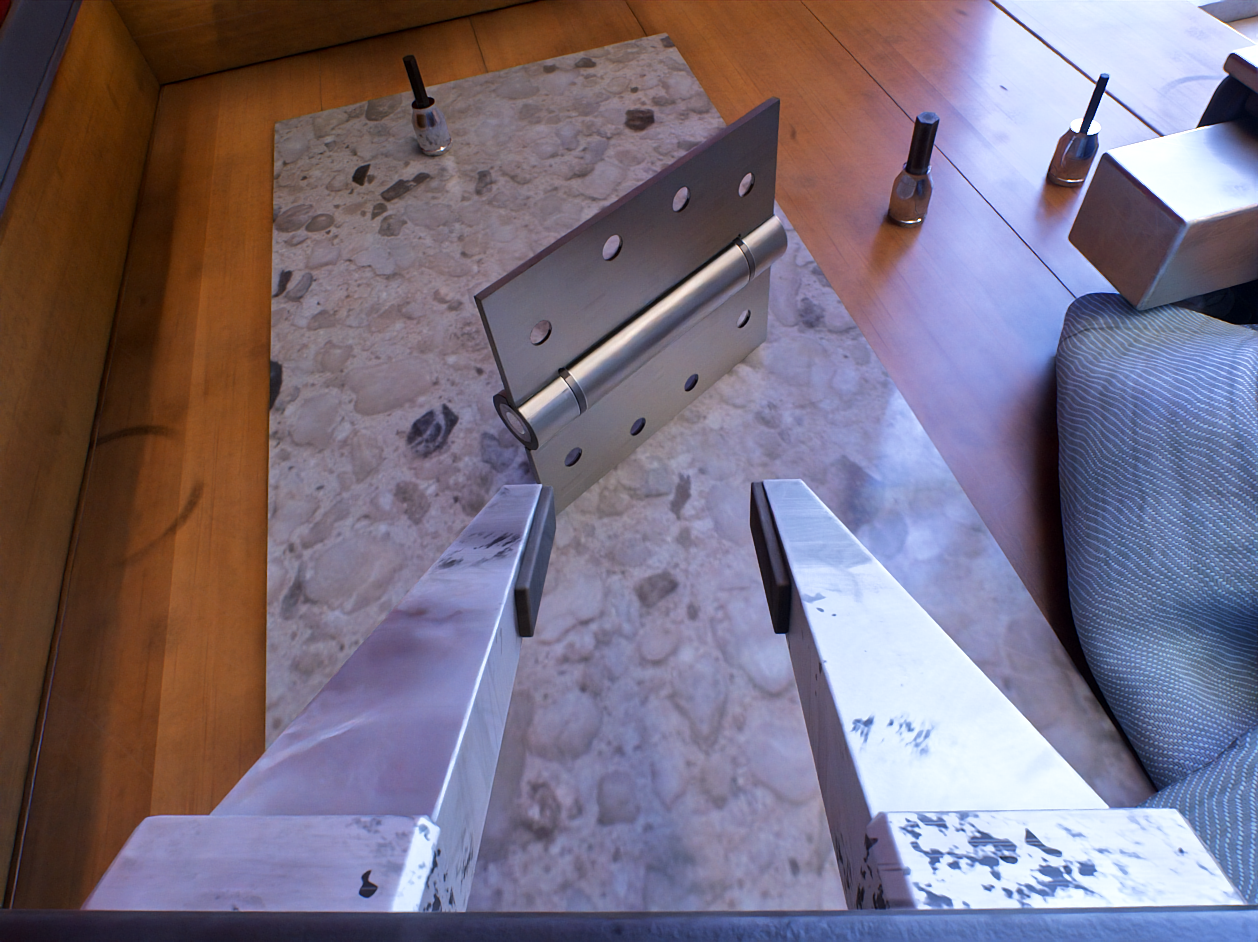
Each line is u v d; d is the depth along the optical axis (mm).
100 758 243
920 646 92
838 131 403
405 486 289
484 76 462
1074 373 259
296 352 337
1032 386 295
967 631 237
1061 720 220
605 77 448
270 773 76
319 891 62
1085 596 223
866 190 372
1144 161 252
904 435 282
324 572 271
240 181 427
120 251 389
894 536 259
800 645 104
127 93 446
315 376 327
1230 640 213
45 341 308
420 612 102
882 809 70
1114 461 227
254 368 339
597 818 216
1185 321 259
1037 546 256
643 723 230
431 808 72
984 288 327
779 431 288
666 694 235
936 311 322
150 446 318
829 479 274
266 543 285
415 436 303
